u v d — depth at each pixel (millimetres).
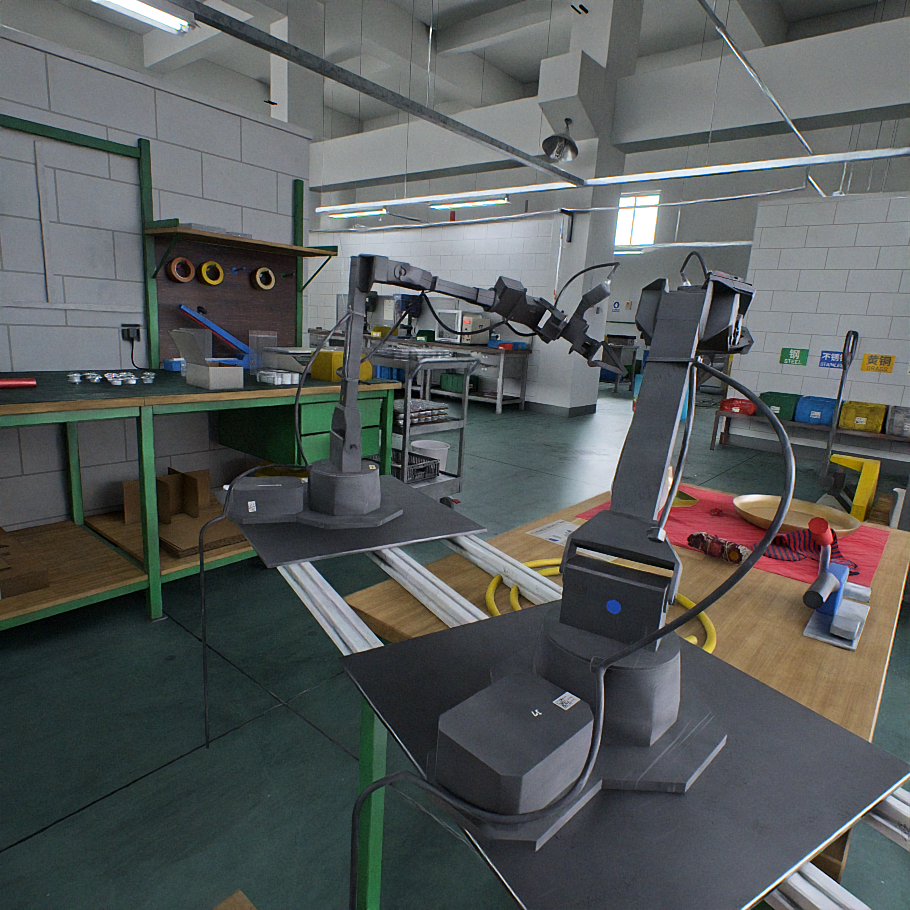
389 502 1117
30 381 1862
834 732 553
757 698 598
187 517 2674
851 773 502
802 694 672
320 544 919
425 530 1008
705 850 418
